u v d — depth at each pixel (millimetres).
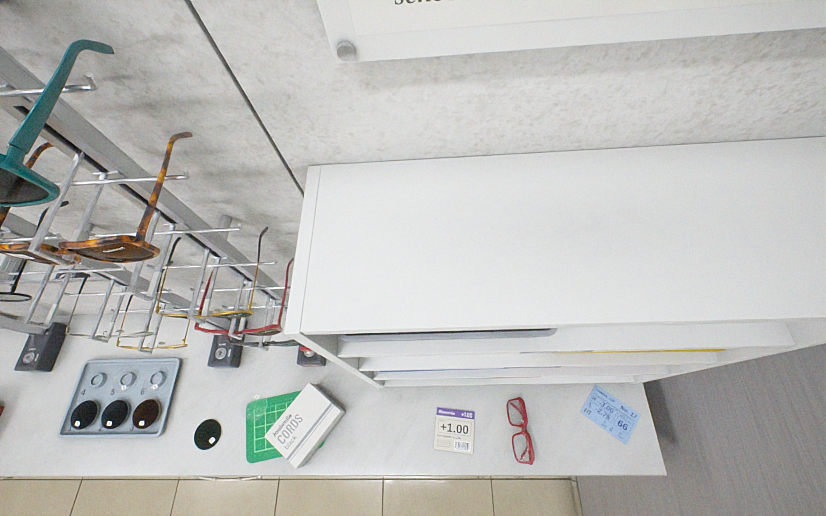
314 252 370
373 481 1497
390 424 794
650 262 338
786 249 334
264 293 635
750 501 604
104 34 279
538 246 354
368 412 808
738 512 630
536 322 322
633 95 335
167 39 283
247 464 781
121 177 334
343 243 372
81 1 257
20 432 845
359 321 335
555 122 364
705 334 430
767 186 363
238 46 288
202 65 303
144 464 796
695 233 348
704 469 708
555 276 340
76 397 864
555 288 335
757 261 331
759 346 423
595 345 434
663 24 257
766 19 255
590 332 441
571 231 358
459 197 385
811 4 246
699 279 328
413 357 570
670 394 804
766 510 575
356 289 349
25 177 210
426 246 363
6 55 244
